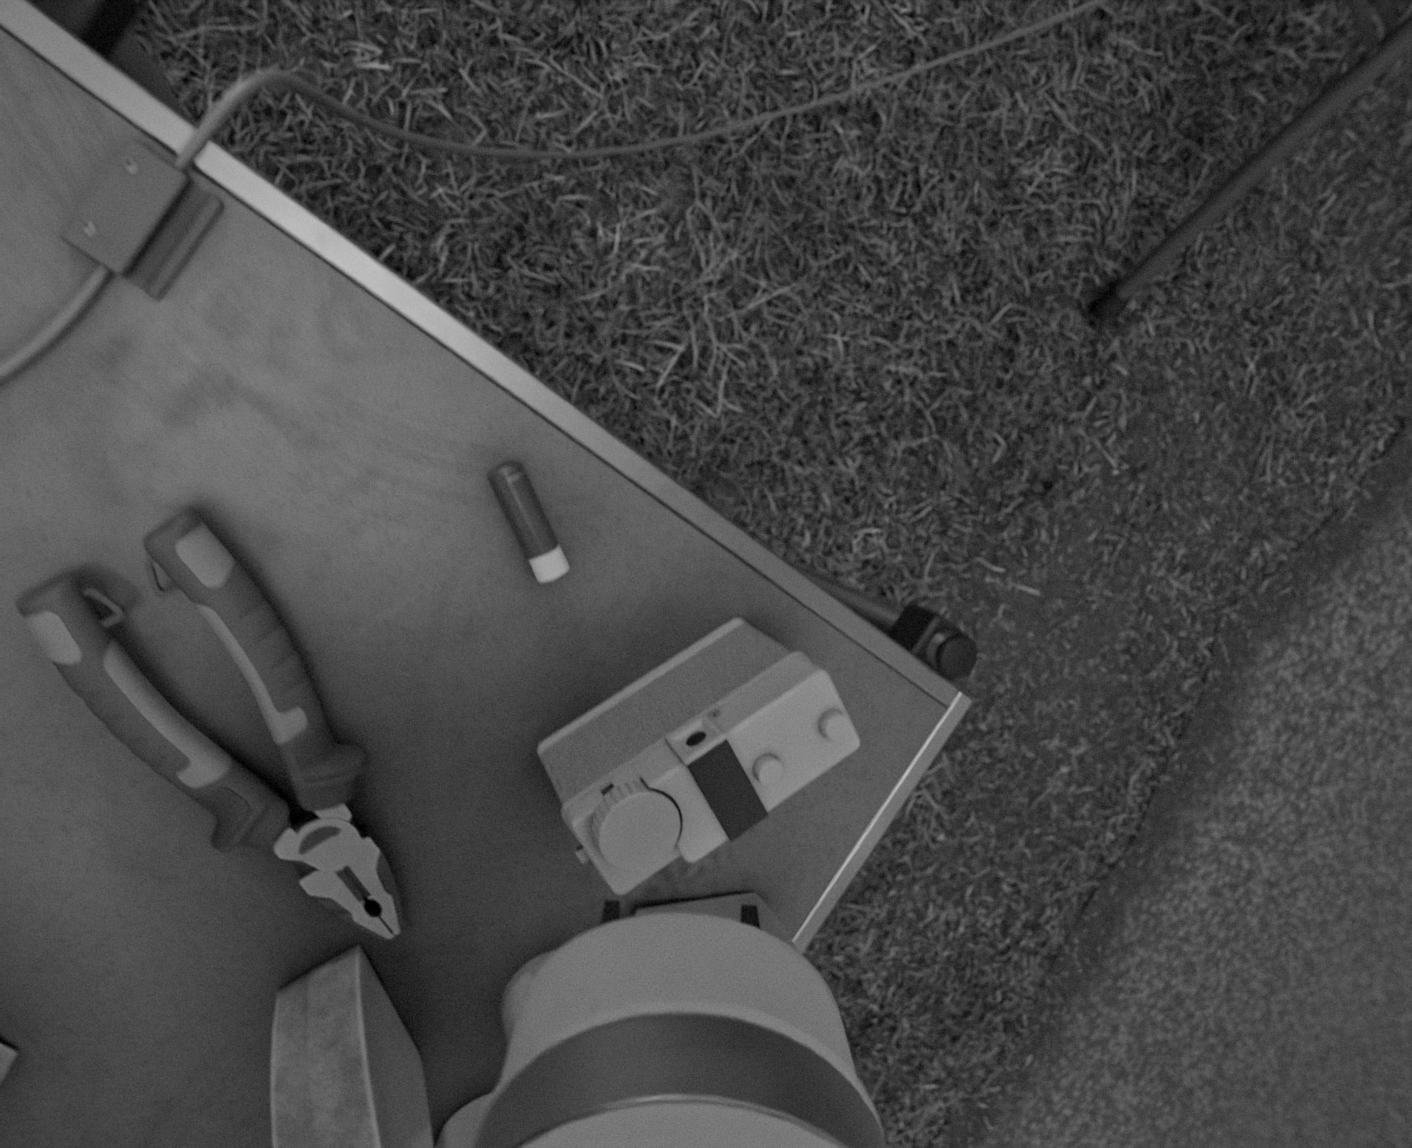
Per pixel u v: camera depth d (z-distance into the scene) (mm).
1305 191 1234
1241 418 1289
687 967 183
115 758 323
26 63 272
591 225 917
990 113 1036
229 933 352
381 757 357
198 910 346
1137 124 1115
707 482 1024
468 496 345
